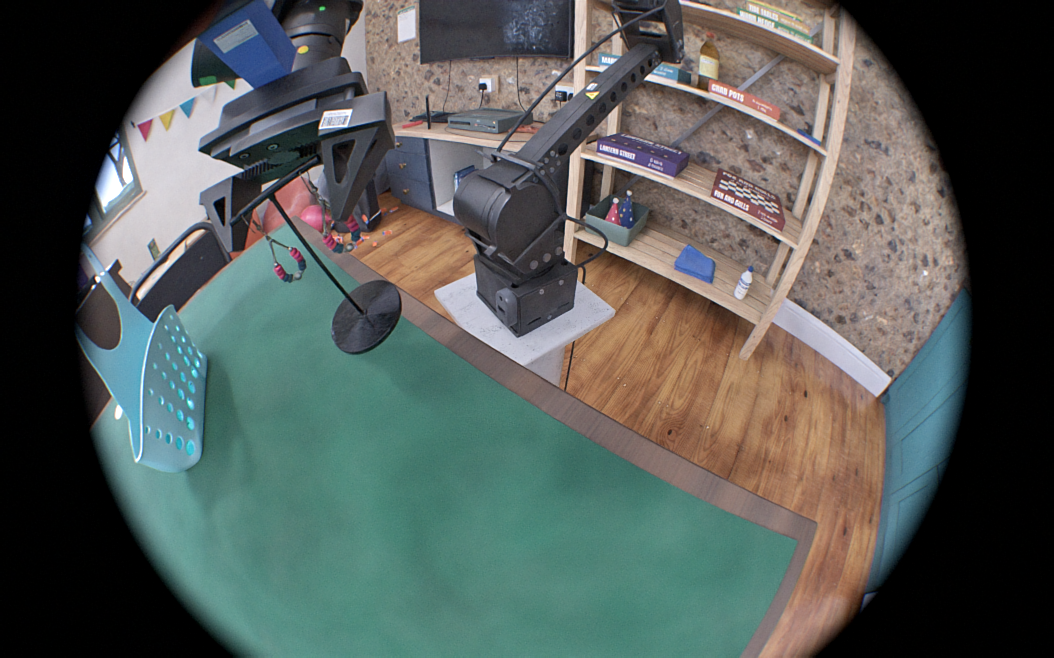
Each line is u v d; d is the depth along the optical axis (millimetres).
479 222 310
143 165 655
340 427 210
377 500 175
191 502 122
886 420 760
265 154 112
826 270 980
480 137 1268
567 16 905
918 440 397
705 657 79
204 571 80
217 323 279
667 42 289
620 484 187
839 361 1065
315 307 296
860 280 838
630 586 136
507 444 209
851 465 699
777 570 114
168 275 411
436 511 174
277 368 242
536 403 233
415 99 1904
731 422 968
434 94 1788
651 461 198
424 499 179
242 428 193
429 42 1342
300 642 76
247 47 54
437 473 193
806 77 546
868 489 575
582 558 153
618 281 1475
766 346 1200
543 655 102
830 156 504
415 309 297
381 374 245
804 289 1120
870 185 587
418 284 1458
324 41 101
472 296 463
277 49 71
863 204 665
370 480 184
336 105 103
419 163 1596
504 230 301
